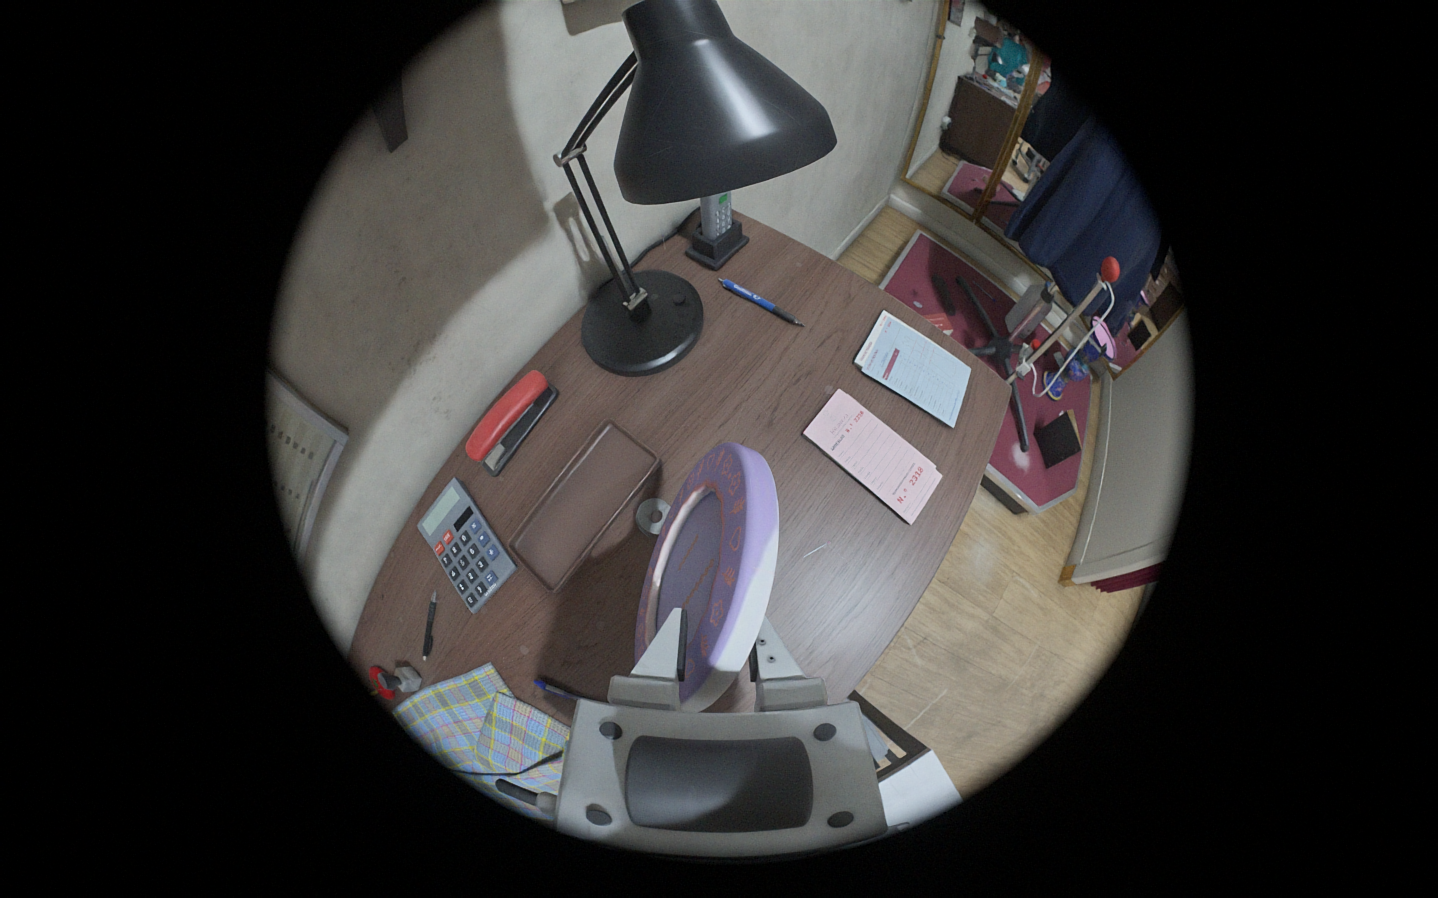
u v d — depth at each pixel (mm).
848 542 402
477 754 217
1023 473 1013
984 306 1300
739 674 340
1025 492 985
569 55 238
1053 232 587
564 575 382
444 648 318
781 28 406
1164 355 702
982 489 1156
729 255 560
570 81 269
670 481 434
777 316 526
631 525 412
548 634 351
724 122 142
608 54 272
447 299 328
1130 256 410
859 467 427
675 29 117
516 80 217
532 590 373
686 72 133
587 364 497
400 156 170
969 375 490
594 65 273
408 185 201
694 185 161
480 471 433
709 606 128
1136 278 474
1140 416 844
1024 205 667
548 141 311
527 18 157
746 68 135
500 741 252
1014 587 983
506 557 377
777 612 371
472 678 303
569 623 360
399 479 364
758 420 464
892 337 503
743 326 519
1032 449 1047
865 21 513
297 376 158
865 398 475
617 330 494
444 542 376
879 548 398
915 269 1363
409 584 352
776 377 487
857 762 55
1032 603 939
